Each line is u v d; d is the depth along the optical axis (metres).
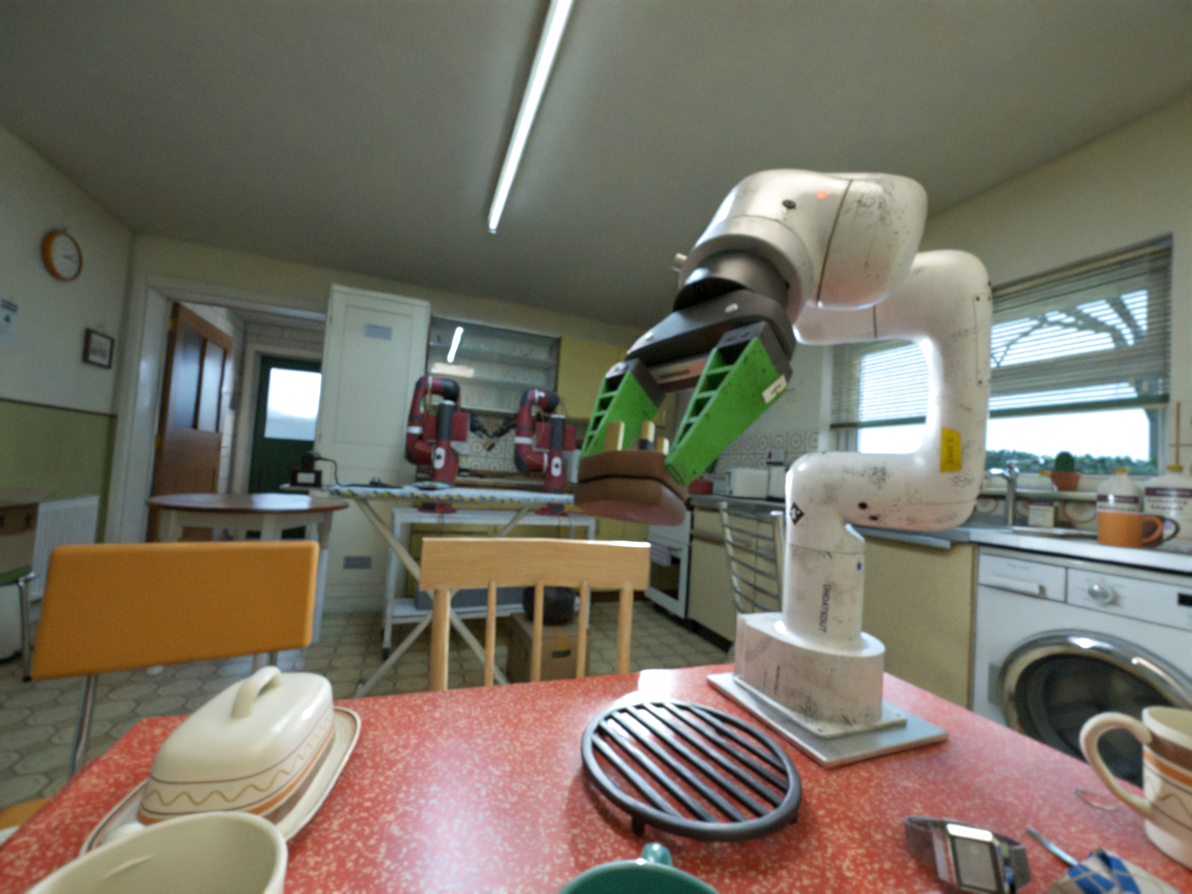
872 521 0.486
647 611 3.432
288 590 0.857
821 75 1.556
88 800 0.317
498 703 0.485
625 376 0.261
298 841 0.296
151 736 0.391
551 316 4.011
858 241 0.257
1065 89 1.544
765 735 0.426
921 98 1.618
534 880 0.279
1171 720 0.369
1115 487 1.522
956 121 1.707
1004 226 1.987
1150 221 1.581
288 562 0.862
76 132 2.113
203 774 0.278
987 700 1.417
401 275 3.493
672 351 0.258
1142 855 0.334
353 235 2.913
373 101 1.806
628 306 3.807
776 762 0.386
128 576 0.745
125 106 1.926
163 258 3.084
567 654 2.004
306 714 0.335
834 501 0.493
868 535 1.838
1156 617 1.128
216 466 4.201
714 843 0.318
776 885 0.288
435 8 1.418
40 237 2.326
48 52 1.681
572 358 3.735
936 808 0.369
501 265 3.198
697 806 0.328
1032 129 1.719
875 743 0.443
